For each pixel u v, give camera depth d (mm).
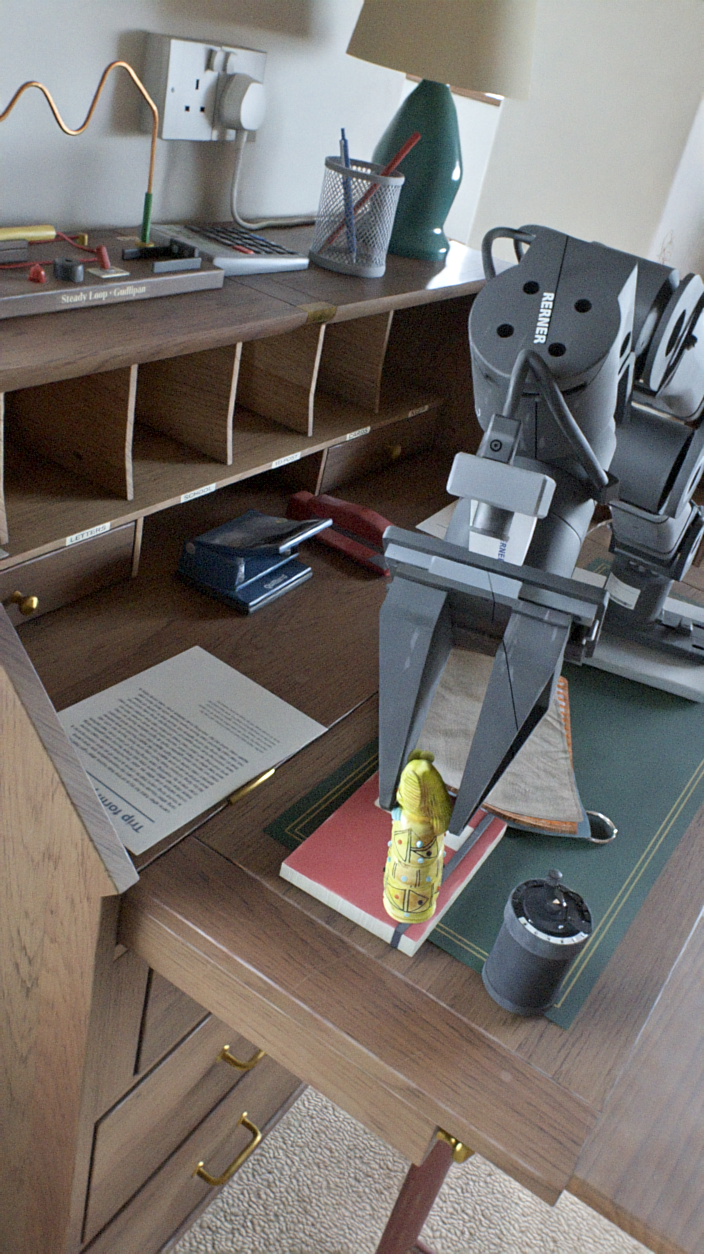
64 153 942
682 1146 953
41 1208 870
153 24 961
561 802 816
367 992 632
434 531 1194
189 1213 1149
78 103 930
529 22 1073
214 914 656
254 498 1165
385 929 662
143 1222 1020
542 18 2462
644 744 924
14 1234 922
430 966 659
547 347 401
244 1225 1249
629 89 2417
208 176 1112
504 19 1042
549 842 784
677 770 901
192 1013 871
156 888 663
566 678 988
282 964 635
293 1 1101
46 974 720
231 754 787
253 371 1171
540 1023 641
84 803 633
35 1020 753
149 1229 1047
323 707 864
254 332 861
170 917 653
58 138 929
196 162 1088
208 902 663
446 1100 582
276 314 885
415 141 1050
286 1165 1323
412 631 439
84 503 920
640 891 761
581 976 680
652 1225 883
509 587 437
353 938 665
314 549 1095
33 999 743
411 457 1371
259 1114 1211
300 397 1150
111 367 751
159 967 682
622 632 1049
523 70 1089
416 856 464
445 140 1139
